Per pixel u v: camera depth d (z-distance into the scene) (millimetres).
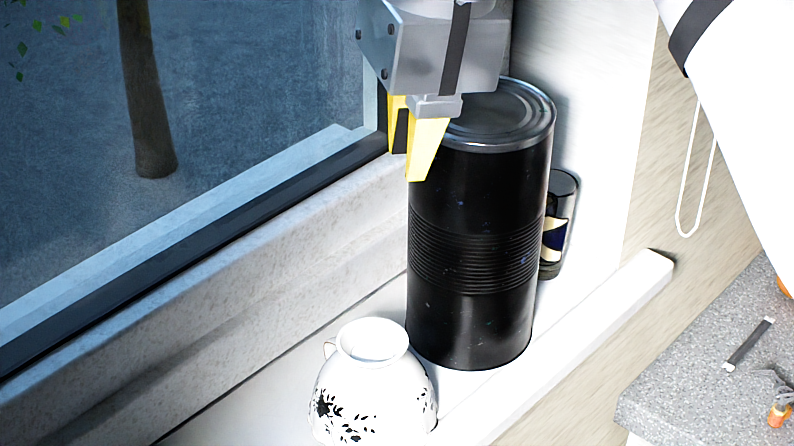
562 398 926
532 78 849
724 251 1116
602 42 781
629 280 872
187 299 703
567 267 884
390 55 530
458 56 534
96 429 667
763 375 978
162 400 708
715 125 344
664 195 899
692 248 1024
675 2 347
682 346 1099
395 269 863
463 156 663
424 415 717
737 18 323
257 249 739
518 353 795
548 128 673
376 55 549
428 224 714
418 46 523
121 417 682
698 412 1024
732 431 1004
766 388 1050
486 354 775
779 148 317
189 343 725
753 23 319
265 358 779
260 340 764
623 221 858
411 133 577
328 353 783
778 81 313
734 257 1157
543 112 690
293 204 777
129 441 699
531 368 788
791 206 318
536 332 820
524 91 713
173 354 717
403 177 836
